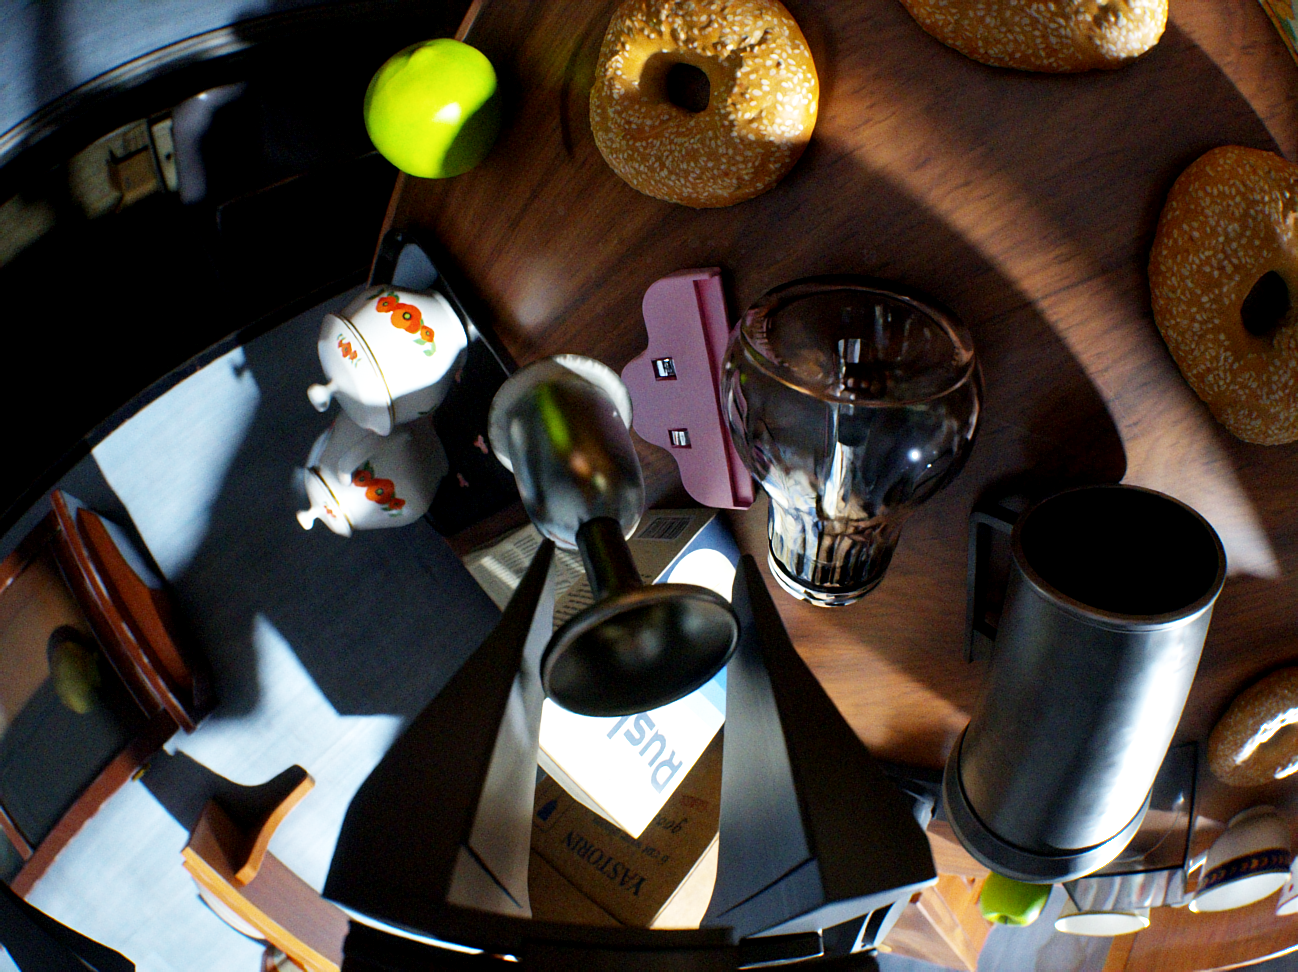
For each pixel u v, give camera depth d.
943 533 0.190
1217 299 0.063
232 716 0.433
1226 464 0.091
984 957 0.740
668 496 0.290
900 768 0.298
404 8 0.812
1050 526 0.143
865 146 0.127
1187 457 0.103
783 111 0.117
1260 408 0.064
